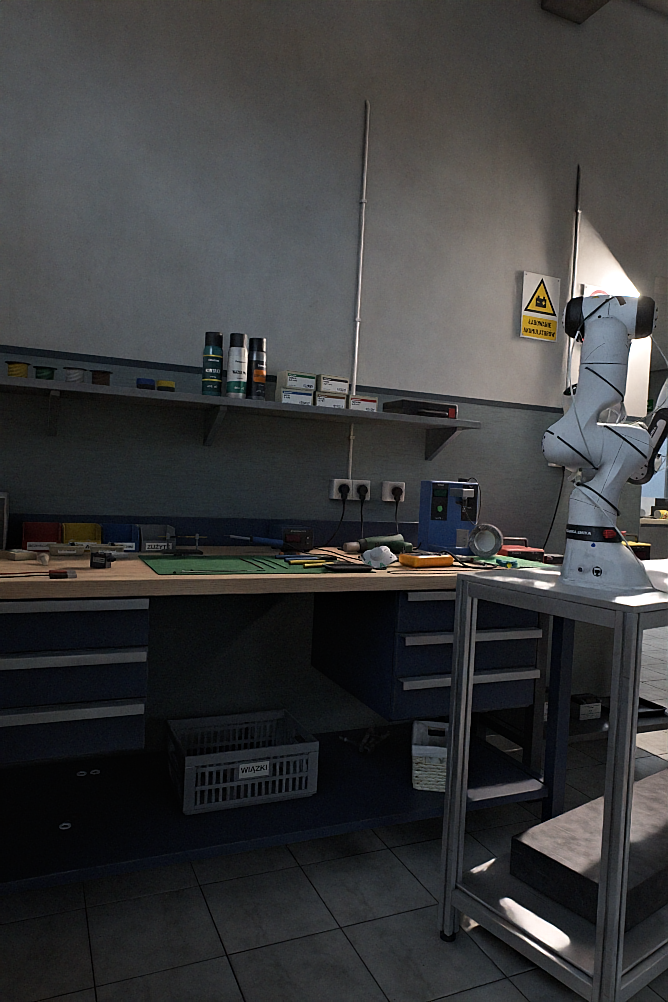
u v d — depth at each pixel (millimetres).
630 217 3197
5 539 1952
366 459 2698
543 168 2982
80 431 2266
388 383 2722
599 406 1614
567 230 3050
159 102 2320
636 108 3182
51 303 2213
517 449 2994
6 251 2154
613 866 1391
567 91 3016
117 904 1832
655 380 8574
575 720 2823
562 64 2998
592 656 3225
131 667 1649
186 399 2137
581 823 1887
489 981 1617
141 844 1763
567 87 3015
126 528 2267
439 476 2838
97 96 2241
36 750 1571
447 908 1742
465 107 2808
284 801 2035
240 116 2434
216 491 2461
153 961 1627
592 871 1652
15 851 1702
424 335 2779
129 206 2296
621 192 3168
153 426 2361
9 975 1559
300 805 2015
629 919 1592
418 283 2757
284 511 2569
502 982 1616
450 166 2792
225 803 1957
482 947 1735
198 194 2387
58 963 1605
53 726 1584
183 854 1741
